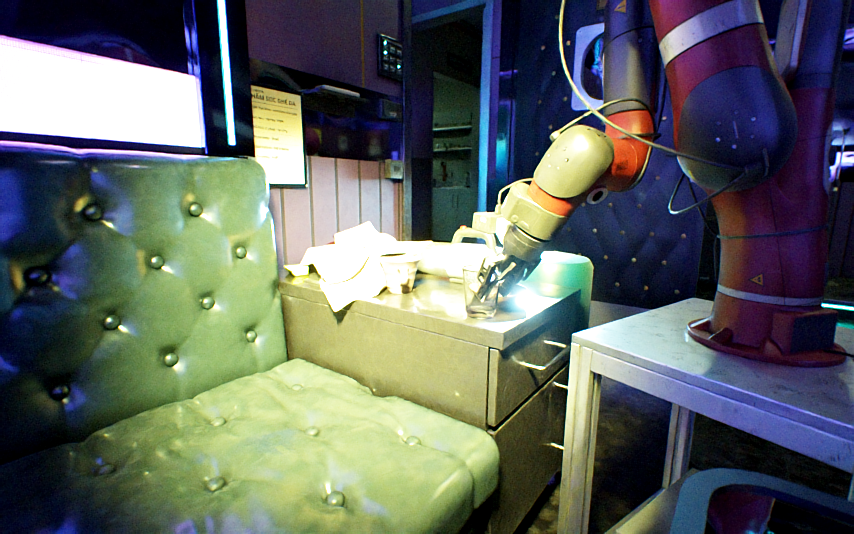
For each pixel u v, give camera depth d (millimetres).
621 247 2222
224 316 1025
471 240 5624
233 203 1029
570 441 761
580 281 1186
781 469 1352
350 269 1122
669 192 2061
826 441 471
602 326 776
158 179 896
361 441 754
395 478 658
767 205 638
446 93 6694
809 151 608
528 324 848
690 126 524
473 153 5417
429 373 878
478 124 5315
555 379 1057
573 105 2257
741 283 662
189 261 953
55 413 781
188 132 1078
